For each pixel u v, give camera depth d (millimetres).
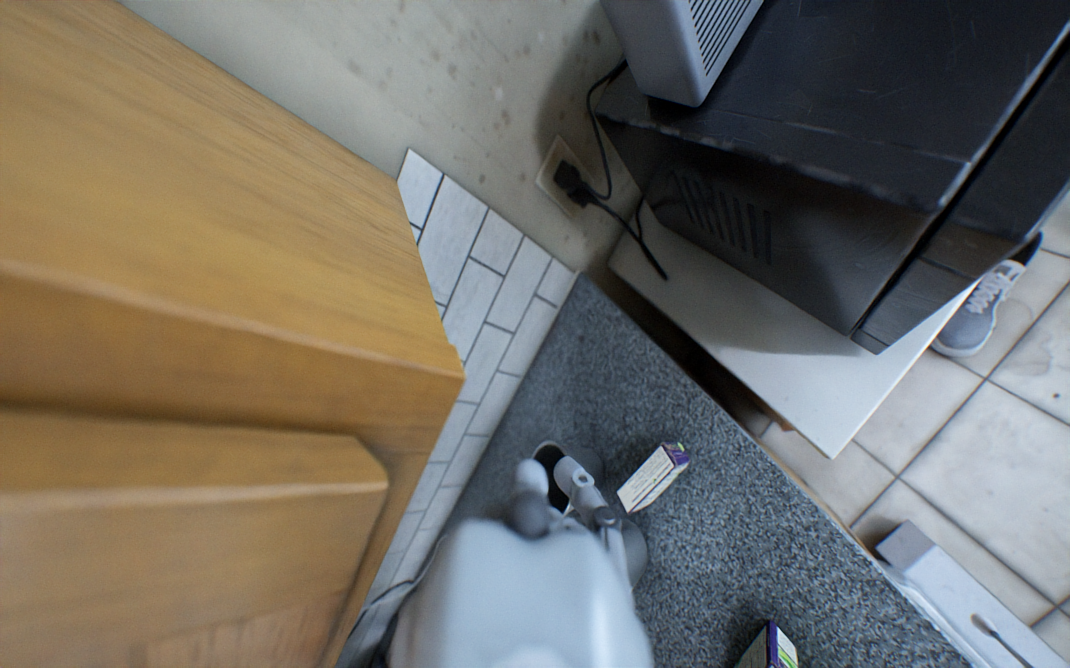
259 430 72
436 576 69
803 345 330
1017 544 515
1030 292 559
